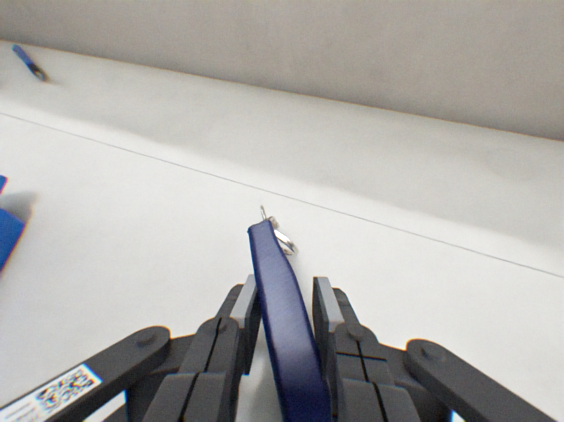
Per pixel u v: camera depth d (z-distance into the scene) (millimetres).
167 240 188
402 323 149
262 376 141
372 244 175
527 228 173
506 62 175
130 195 213
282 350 78
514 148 208
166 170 224
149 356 54
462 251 168
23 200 218
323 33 202
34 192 222
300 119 245
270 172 214
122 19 264
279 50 230
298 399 72
